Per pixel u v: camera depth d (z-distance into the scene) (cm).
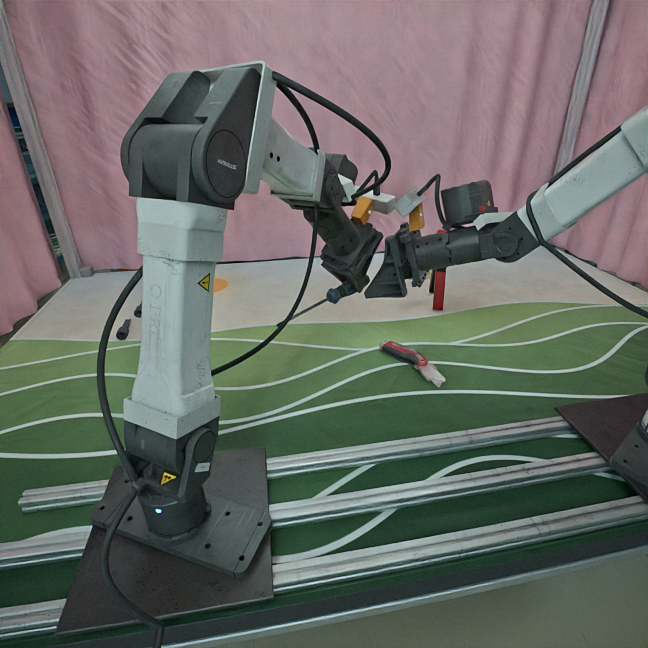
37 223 101.8
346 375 73.1
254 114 35.9
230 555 40.2
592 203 48.4
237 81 33.4
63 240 110.5
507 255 56.2
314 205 56.5
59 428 61.4
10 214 93.6
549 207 51.0
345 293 75.6
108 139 103.7
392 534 46.0
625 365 74.9
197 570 39.9
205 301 37.9
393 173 121.8
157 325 35.7
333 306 97.8
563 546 44.3
